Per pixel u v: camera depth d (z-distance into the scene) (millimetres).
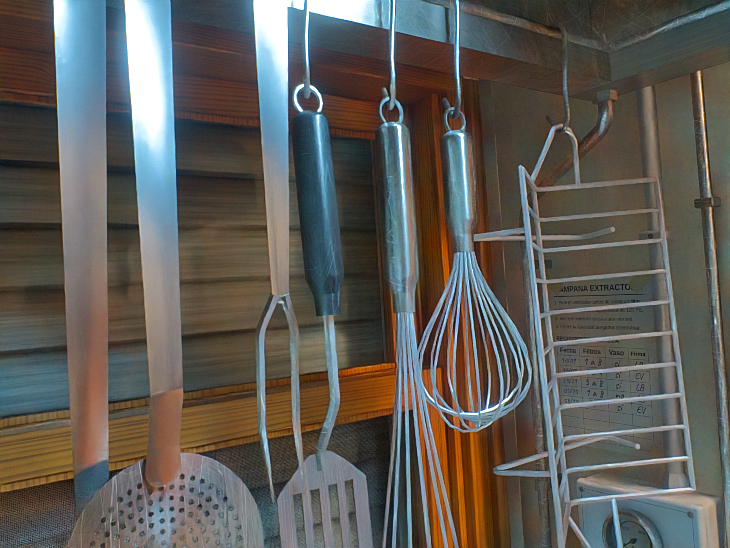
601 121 605
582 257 825
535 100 876
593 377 815
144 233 319
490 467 910
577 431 837
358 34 434
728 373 684
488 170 907
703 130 681
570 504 527
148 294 318
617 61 570
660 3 583
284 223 372
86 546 306
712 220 678
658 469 751
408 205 416
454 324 910
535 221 552
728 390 684
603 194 797
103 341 325
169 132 328
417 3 446
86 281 319
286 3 374
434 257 939
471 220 448
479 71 525
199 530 344
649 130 722
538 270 882
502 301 895
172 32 681
